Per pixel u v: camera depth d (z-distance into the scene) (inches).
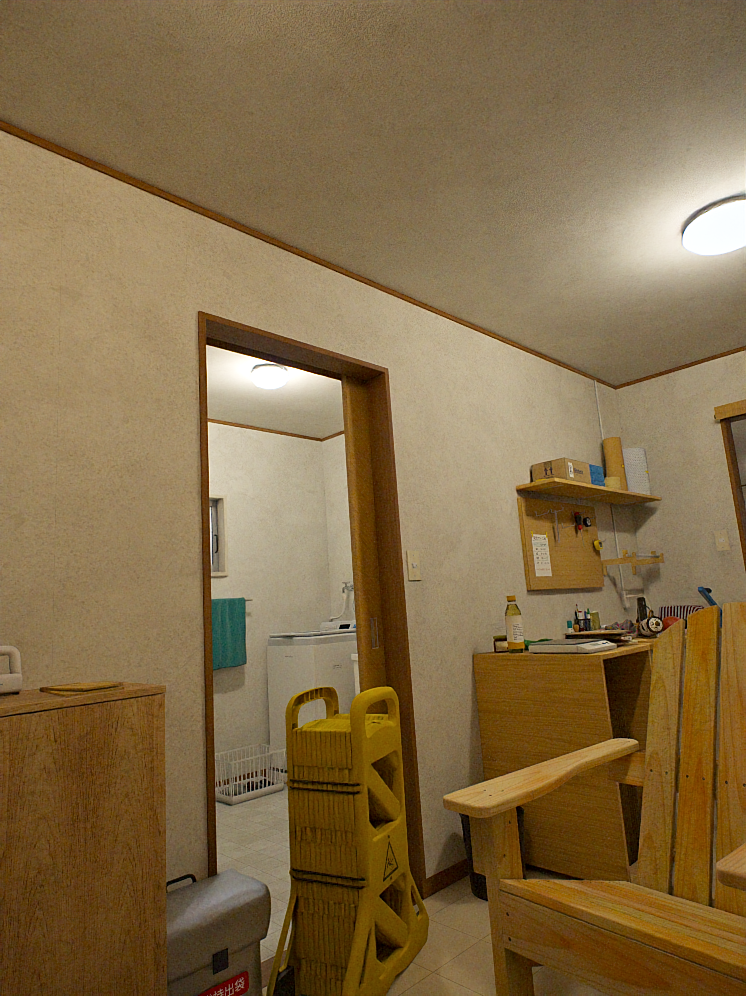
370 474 104.14
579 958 49.71
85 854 48.58
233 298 84.81
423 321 113.30
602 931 48.36
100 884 48.94
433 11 58.18
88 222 72.37
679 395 154.35
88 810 49.26
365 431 105.09
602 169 81.32
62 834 47.74
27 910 45.38
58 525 64.42
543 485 122.27
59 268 69.11
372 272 102.28
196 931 57.22
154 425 73.66
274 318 89.19
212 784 70.60
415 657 96.98
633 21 60.58
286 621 176.15
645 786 71.25
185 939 56.42
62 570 63.93
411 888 76.85
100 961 48.03
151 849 52.01
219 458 170.30
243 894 61.57
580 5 58.57
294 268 93.56
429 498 105.88
